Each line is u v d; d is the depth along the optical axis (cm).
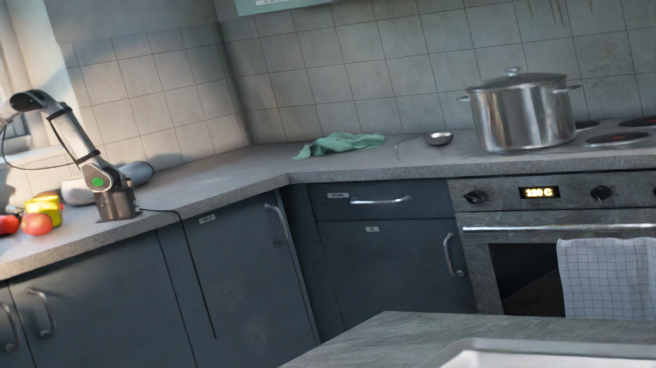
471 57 331.2
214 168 338.0
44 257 239.6
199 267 281.7
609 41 306.4
